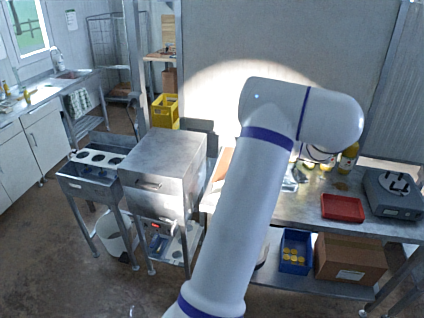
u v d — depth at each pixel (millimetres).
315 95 525
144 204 1331
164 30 3974
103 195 1403
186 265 1608
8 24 2355
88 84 2985
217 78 1515
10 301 1534
